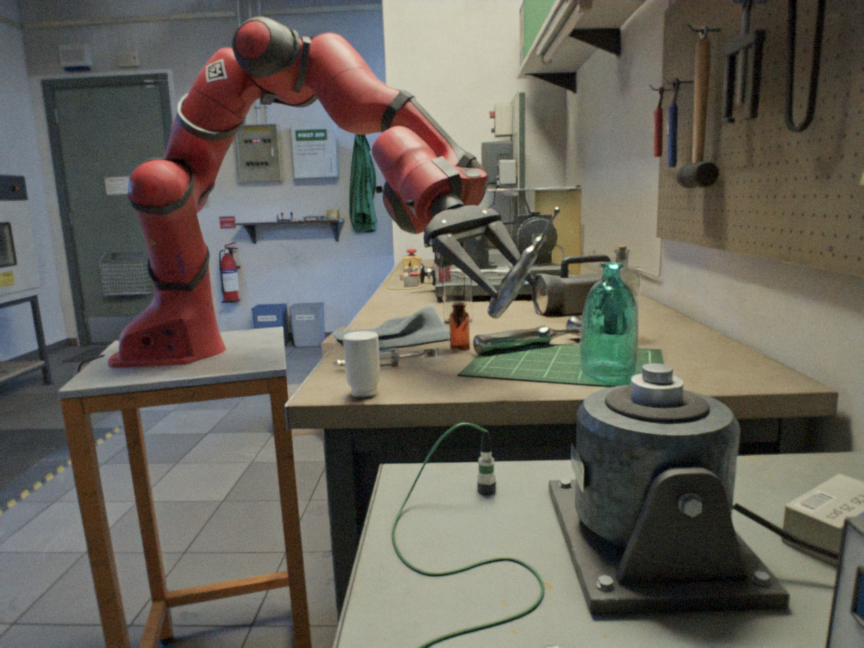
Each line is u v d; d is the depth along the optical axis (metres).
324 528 2.007
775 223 0.891
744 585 0.433
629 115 1.682
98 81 4.375
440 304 1.502
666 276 1.429
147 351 1.132
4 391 3.634
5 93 4.161
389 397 0.804
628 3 1.508
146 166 1.024
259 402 3.311
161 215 1.042
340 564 0.866
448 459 0.883
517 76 2.411
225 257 4.533
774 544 0.506
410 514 0.577
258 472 2.442
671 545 0.433
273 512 2.120
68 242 4.630
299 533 1.146
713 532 0.430
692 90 1.180
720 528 0.429
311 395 0.822
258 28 0.989
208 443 2.755
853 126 0.706
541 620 0.425
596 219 2.103
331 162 4.322
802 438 0.814
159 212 1.036
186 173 1.086
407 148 0.910
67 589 1.702
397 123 1.047
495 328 1.208
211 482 2.362
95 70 4.374
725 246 1.059
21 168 4.320
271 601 1.639
